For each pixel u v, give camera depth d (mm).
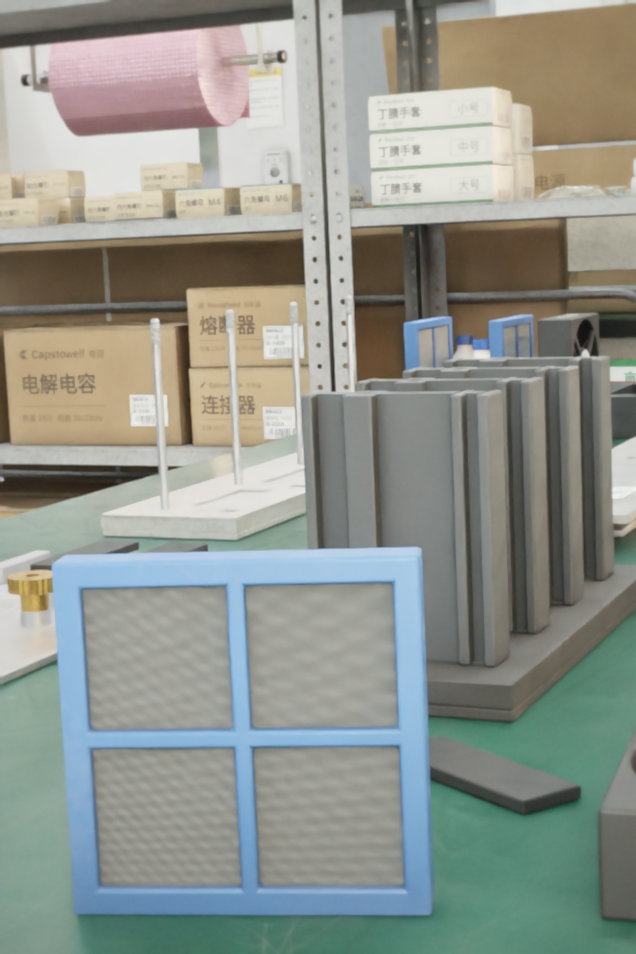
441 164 2977
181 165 3302
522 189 3161
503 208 2905
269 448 1242
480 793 449
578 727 511
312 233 3048
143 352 3293
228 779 377
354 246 3614
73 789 379
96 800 381
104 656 376
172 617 373
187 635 374
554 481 622
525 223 3459
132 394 3314
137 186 5173
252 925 373
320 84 3014
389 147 3010
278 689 373
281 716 374
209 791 378
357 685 371
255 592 371
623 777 384
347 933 367
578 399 623
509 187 3020
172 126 4090
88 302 3893
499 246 3487
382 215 2994
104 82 4048
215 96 4031
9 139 4530
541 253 3454
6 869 414
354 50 8555
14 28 3676
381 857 376
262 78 8700
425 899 373
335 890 376
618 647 607
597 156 3755
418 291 3481
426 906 373
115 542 776
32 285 3946
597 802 444
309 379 3159
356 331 3639
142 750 378
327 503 558
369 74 8541
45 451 3341
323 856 377
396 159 3008
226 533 861
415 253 3462
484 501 531
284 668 372
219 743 374
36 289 3943
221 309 3217
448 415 537
